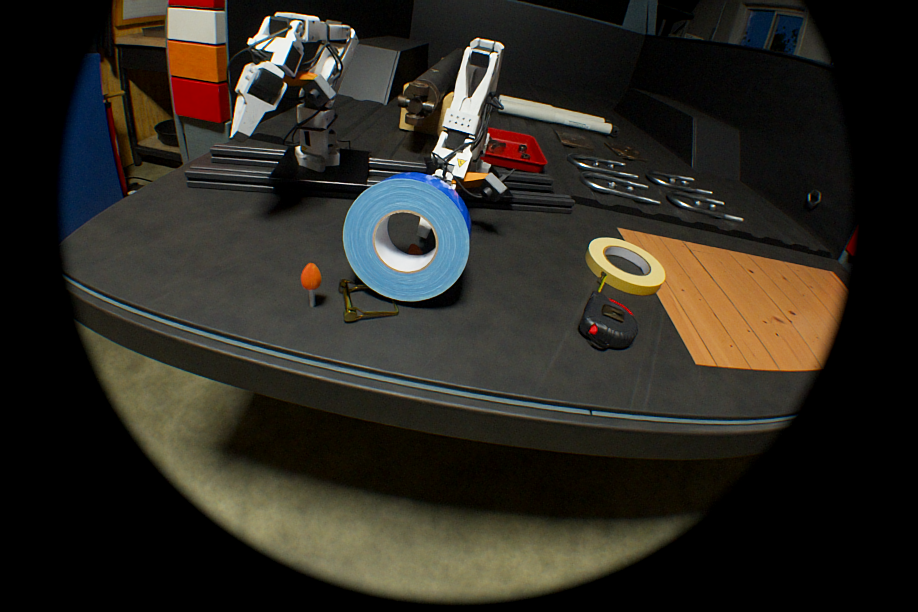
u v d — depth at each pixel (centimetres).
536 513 94.3
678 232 74.6
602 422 32.5
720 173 129.7
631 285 51.3
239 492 83.3
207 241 44.7
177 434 91.6
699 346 43.8
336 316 38.5
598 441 33.1
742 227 85.0
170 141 220.0
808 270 70.0
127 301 33.3
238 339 33.5
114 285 34.4
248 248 45.3
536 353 39.1
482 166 73.2
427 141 97.0
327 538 79.2
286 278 42.0
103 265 36.3
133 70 203.2
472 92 60.8
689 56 177.6
